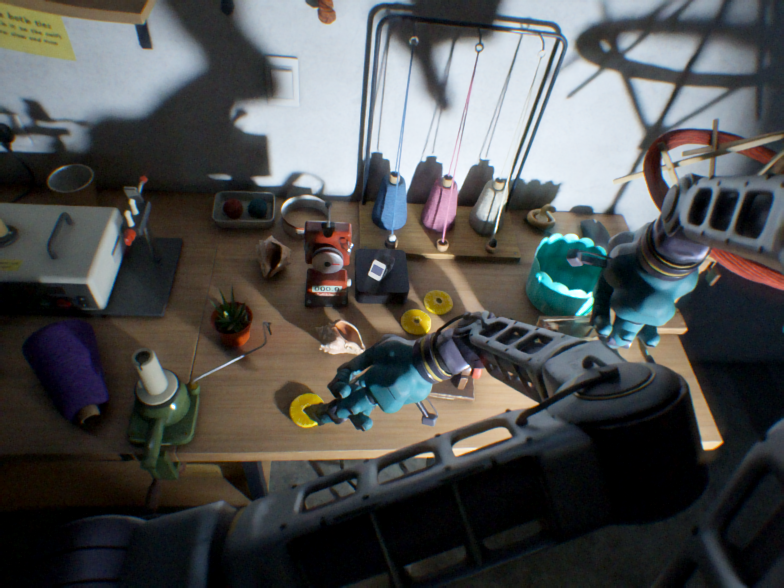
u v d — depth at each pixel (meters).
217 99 1.216
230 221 1.323
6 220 1.123
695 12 1.129
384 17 1.066
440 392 1.119
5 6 1.036
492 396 1.153
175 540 0.421
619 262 0.760
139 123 1.247
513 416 0.455
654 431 0.388
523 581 1.723
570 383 0.463
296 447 1.026
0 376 1.030
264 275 1.238
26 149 1.275
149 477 1.579
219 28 1.090
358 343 1.160
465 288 1.335
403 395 0.895
